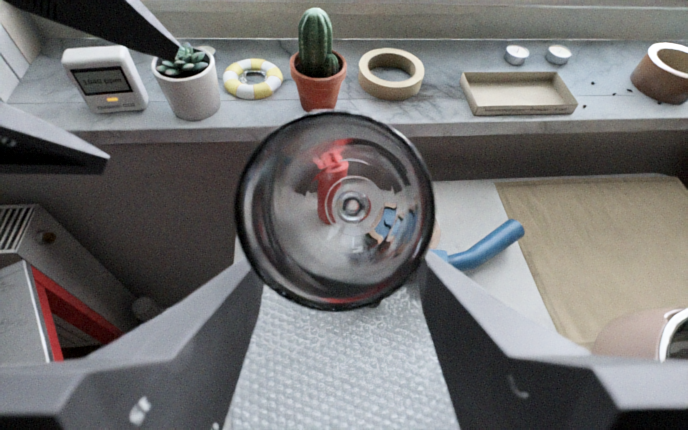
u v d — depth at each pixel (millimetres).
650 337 437
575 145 729
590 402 51
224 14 622
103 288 857
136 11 177
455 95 605
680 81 596
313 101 530
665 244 607
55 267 698
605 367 51
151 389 64
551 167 779
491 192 649
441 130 579
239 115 547
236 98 568
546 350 73
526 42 712
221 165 678
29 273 521
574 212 634
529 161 756
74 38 631
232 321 97
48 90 553
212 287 96
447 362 101
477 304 89
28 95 544
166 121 531
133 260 920
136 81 507
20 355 454
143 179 688
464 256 520
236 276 102
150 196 729
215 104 536
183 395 75
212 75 502
